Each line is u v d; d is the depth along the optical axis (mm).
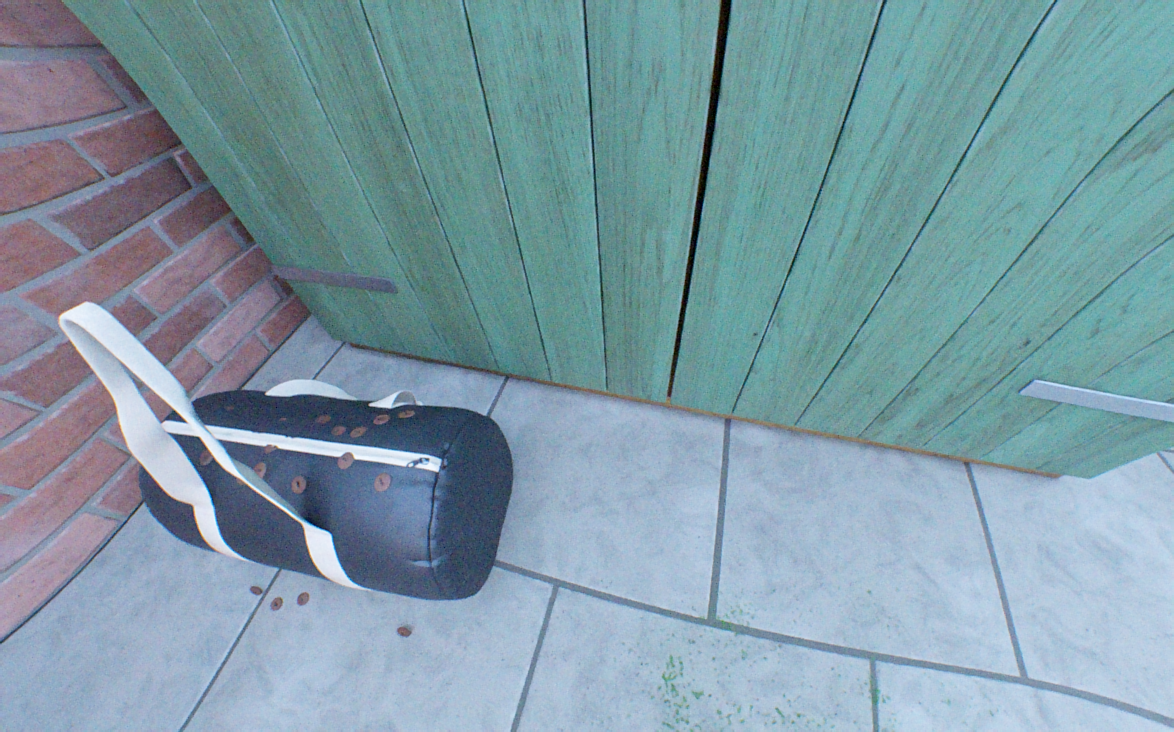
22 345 452
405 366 809
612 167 368
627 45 283
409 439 416
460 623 499
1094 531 509
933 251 340
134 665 451
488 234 474
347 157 430
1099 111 220
